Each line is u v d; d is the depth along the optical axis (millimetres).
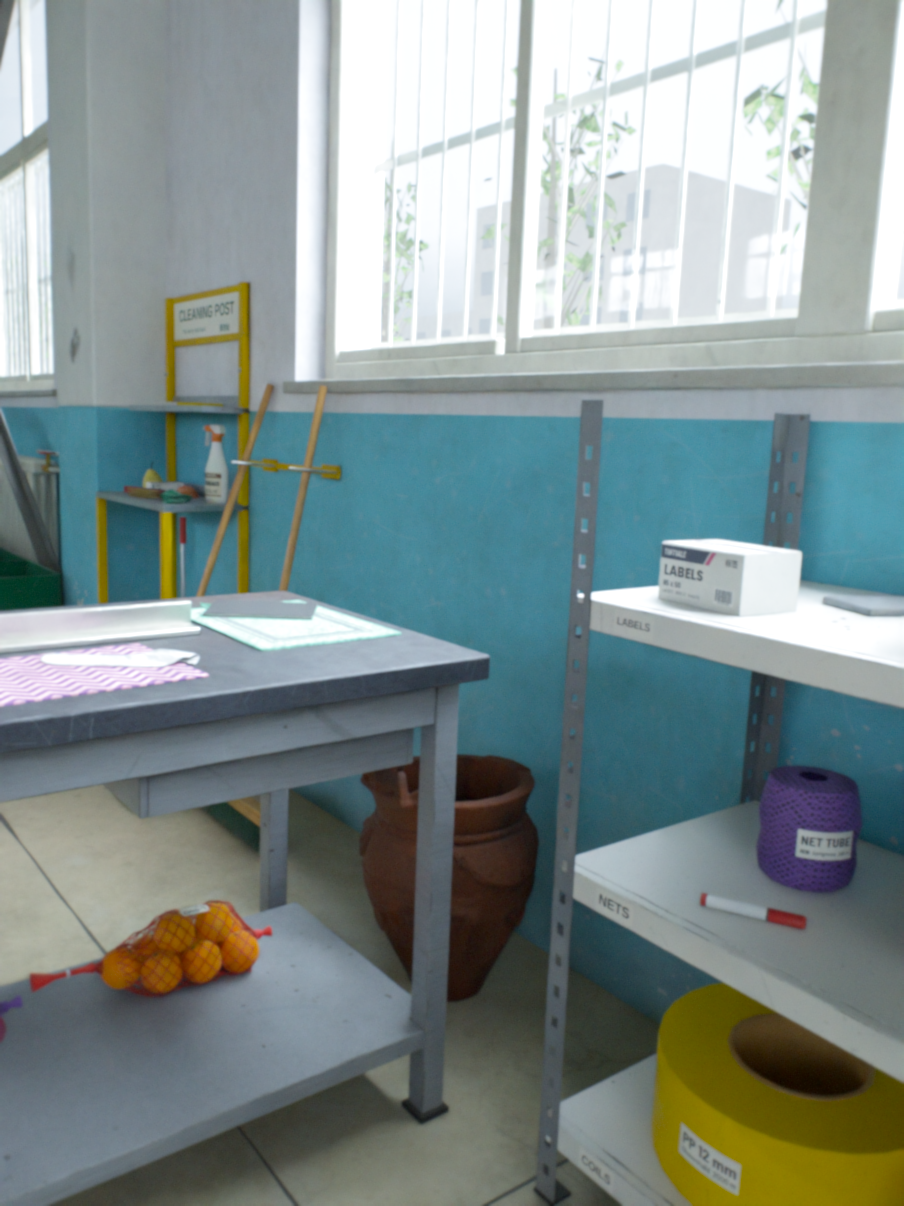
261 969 1856
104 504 3681
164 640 1610
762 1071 1547
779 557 1302
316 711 1463
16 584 4005
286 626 1738
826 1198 1259
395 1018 1718
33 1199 1311
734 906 1326
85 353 3729
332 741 1488
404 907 1957
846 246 1688
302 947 1939
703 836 1588
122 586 3861
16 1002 1646
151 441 3843
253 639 1624
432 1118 1717
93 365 3674
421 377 2481
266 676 1406
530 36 2286
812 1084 1534
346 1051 1622
